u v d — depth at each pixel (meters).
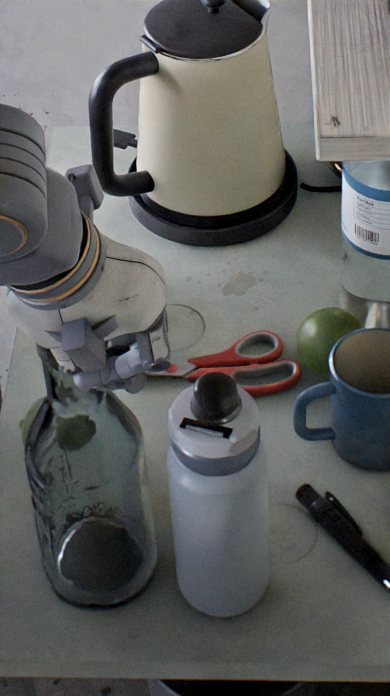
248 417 1.020
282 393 1.310
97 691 2.036
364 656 1.093
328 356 1.284
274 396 1.308
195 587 1.103
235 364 1.333
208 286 1.430
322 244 1.468
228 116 1.407
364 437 1.209
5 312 2.074
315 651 1.099
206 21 1.403
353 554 1.154
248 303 1.407
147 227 1.501
